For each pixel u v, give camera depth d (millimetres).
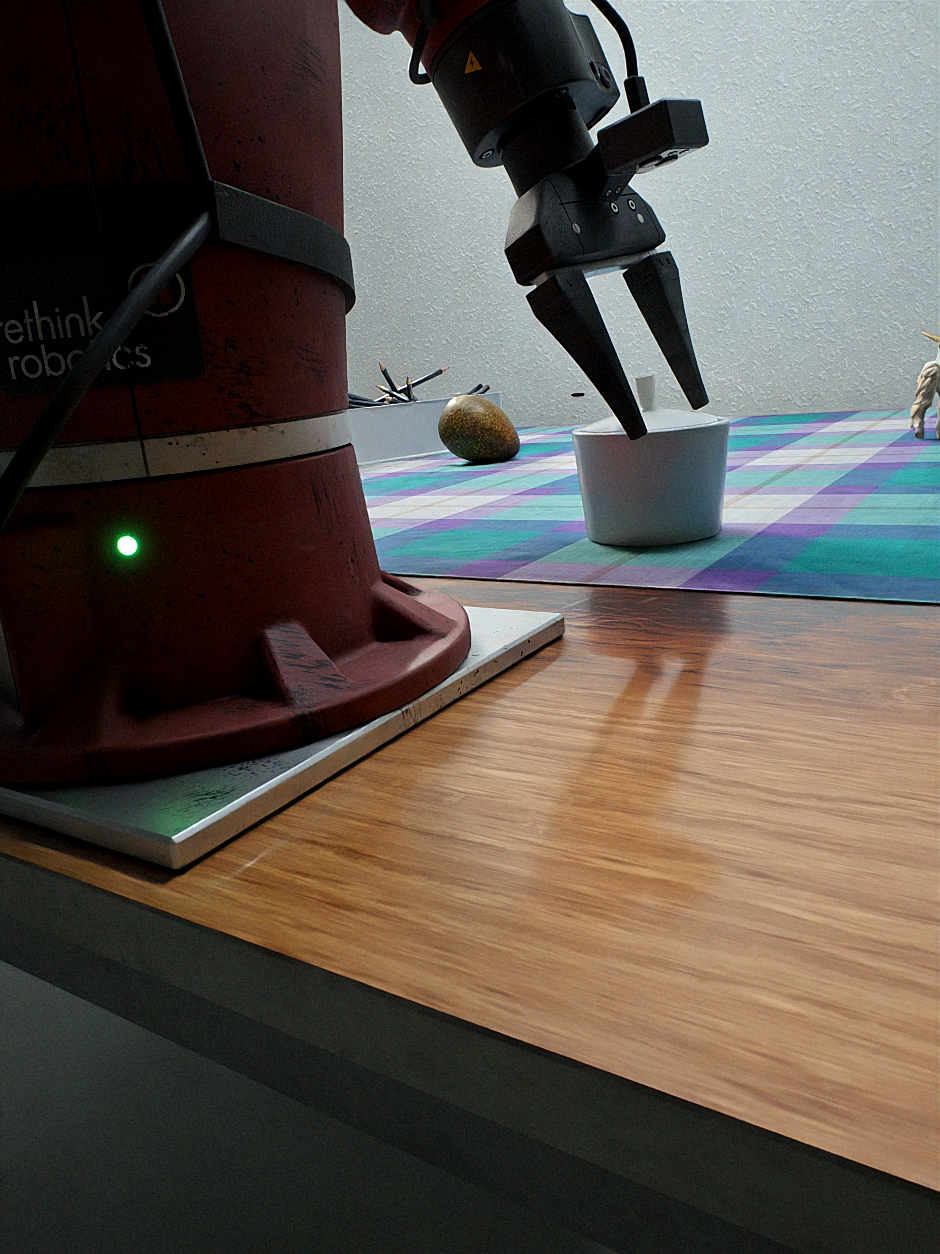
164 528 284
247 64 284
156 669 291
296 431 304
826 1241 141
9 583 274
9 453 283
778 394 1414
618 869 214
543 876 215
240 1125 770
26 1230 692
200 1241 669
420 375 1740
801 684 316
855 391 1356
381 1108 208
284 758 270
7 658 283
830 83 1265
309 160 303
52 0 256
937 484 662
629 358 1520
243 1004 208
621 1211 176
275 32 292
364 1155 729
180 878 229
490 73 493
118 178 265
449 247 1635
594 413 1579
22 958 286
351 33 1618
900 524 544
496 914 202
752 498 677
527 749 285
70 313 267
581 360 510
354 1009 187
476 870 220
